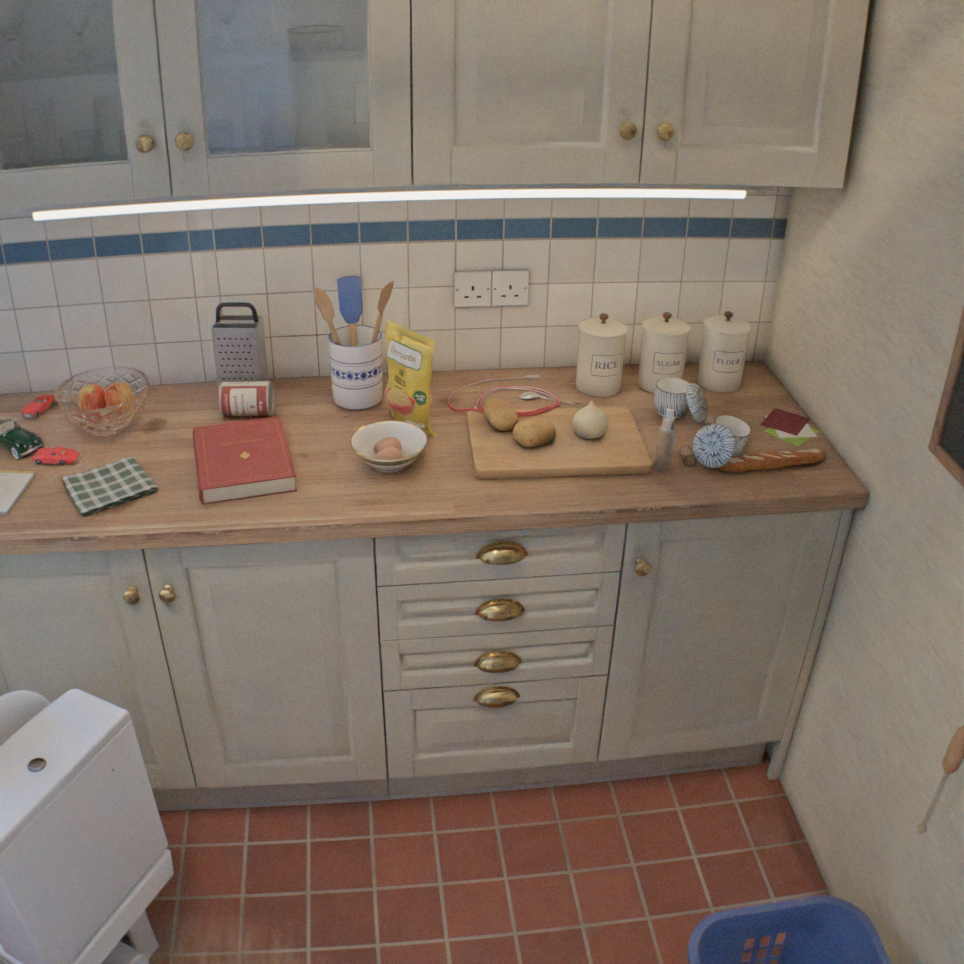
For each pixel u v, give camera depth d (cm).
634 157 184.9
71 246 211.1
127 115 169.2
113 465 198.3
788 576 211.1
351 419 218.0
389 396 211.6
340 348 214.0
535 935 208.7
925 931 173.3
